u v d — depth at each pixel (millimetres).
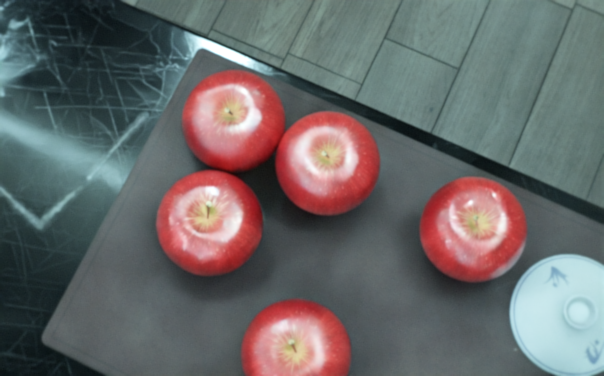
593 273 684
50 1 756
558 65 1642
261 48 1650
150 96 734
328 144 652
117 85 737
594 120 1615
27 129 727
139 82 737
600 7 1673
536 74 1638
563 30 1661
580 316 664
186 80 734
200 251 630
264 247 699
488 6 1673
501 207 634
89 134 726
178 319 684
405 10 1670
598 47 1652
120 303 687
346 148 646
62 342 680
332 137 649
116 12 754
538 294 678
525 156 1598
